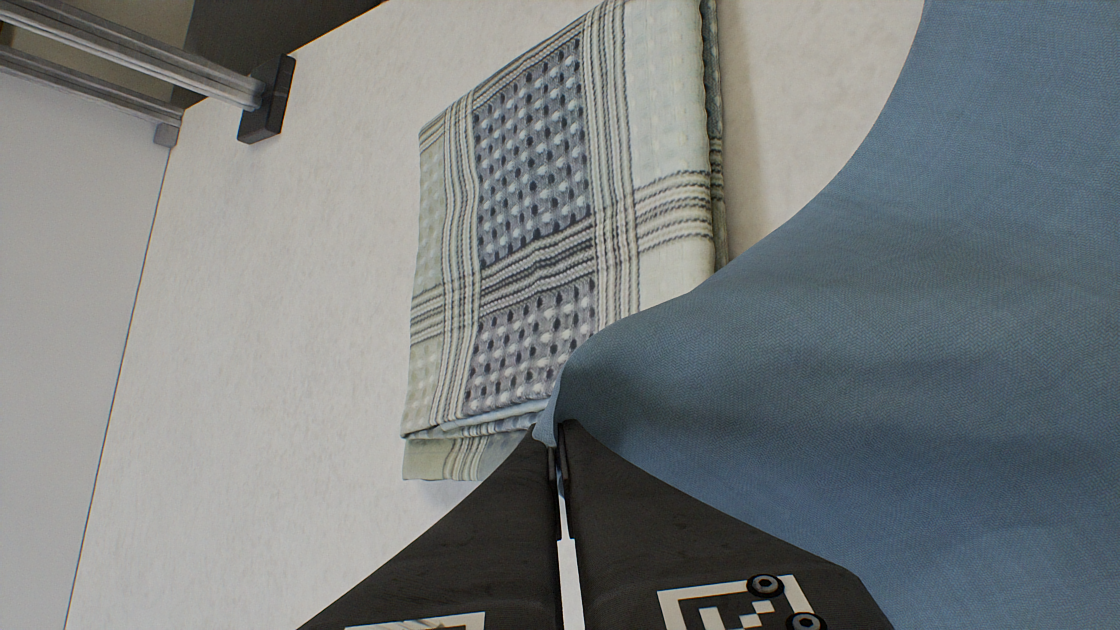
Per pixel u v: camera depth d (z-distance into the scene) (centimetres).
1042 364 15.3
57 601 71.9
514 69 32.5
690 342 17.1
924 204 19.9
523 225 30.4
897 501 17.6
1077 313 15.3
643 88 25.9
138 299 75.5
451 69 40.5
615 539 11.5
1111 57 17.2
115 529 66.6
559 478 17.5
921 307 16.4
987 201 18.8
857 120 22.9
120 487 67.8
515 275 30.5
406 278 39.5
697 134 24.2
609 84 27.4
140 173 76.2
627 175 25.8
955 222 18.9
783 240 21.2
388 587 10.7
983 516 17.2
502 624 9.7
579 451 15.0
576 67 29.1
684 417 17.2
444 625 9.7
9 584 69.3
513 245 30.9
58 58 124.7
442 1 42.7
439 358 32.8
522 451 15.3
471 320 32.2
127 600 60.8
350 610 10.2
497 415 29.1
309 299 47.3
